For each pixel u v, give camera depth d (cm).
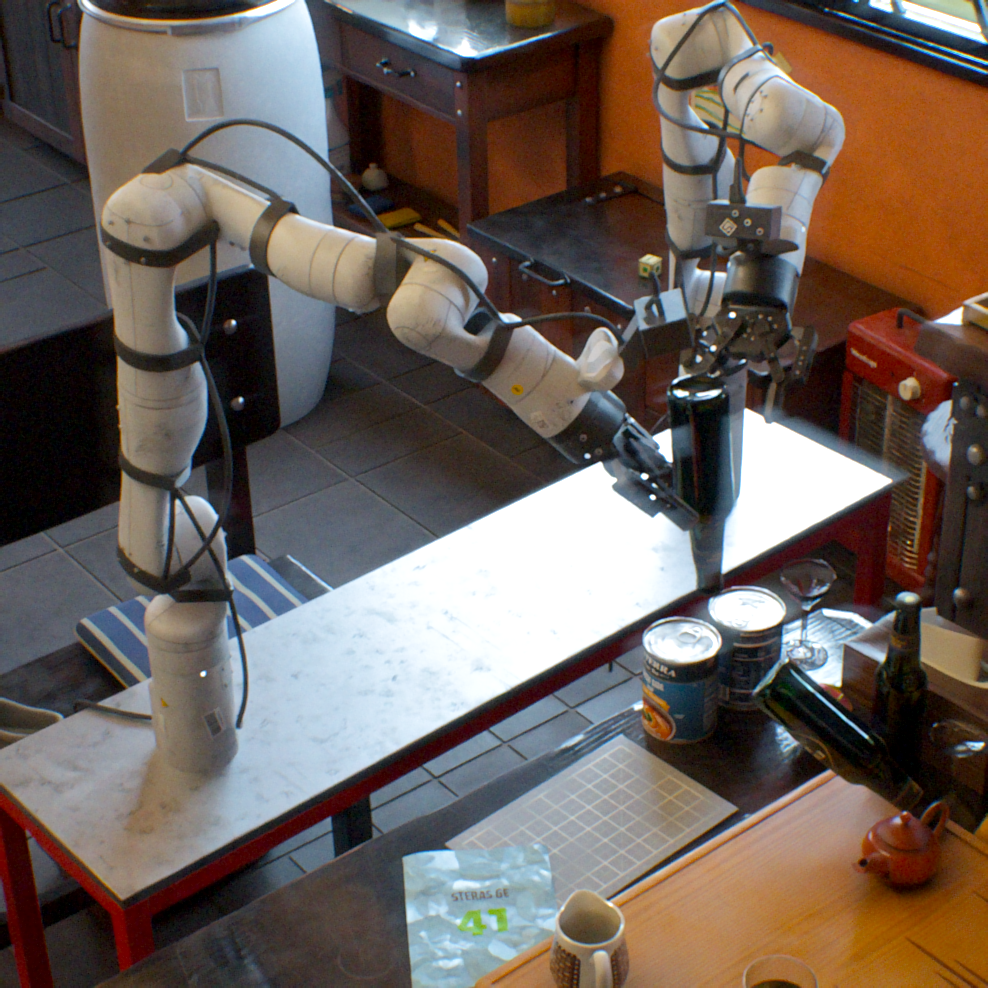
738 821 225.5
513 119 482.9
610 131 455.6
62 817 236.4
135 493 221.8
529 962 198.9
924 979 196.2
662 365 397.4
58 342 286.0
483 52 423.7
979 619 245.8
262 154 414.4
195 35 401.0
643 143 447.8
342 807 243.0
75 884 302.4
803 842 212.6
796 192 214.6
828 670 248.4
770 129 216.6
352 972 207.5
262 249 198.8
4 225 548.3
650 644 235.0
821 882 207.6
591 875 218.3
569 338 419.3
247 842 234.7
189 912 323.2
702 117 429.2
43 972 261.9
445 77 434.5
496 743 357.0
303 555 408.9
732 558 278.5
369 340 486.8
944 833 213.5
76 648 306.2
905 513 389.9
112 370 293.4
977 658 230.3
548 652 261.3
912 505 389.1
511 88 437.5
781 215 204.8
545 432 197.5
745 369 281.8
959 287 387.8
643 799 228.6
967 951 199.2
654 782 231.0
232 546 323.7
